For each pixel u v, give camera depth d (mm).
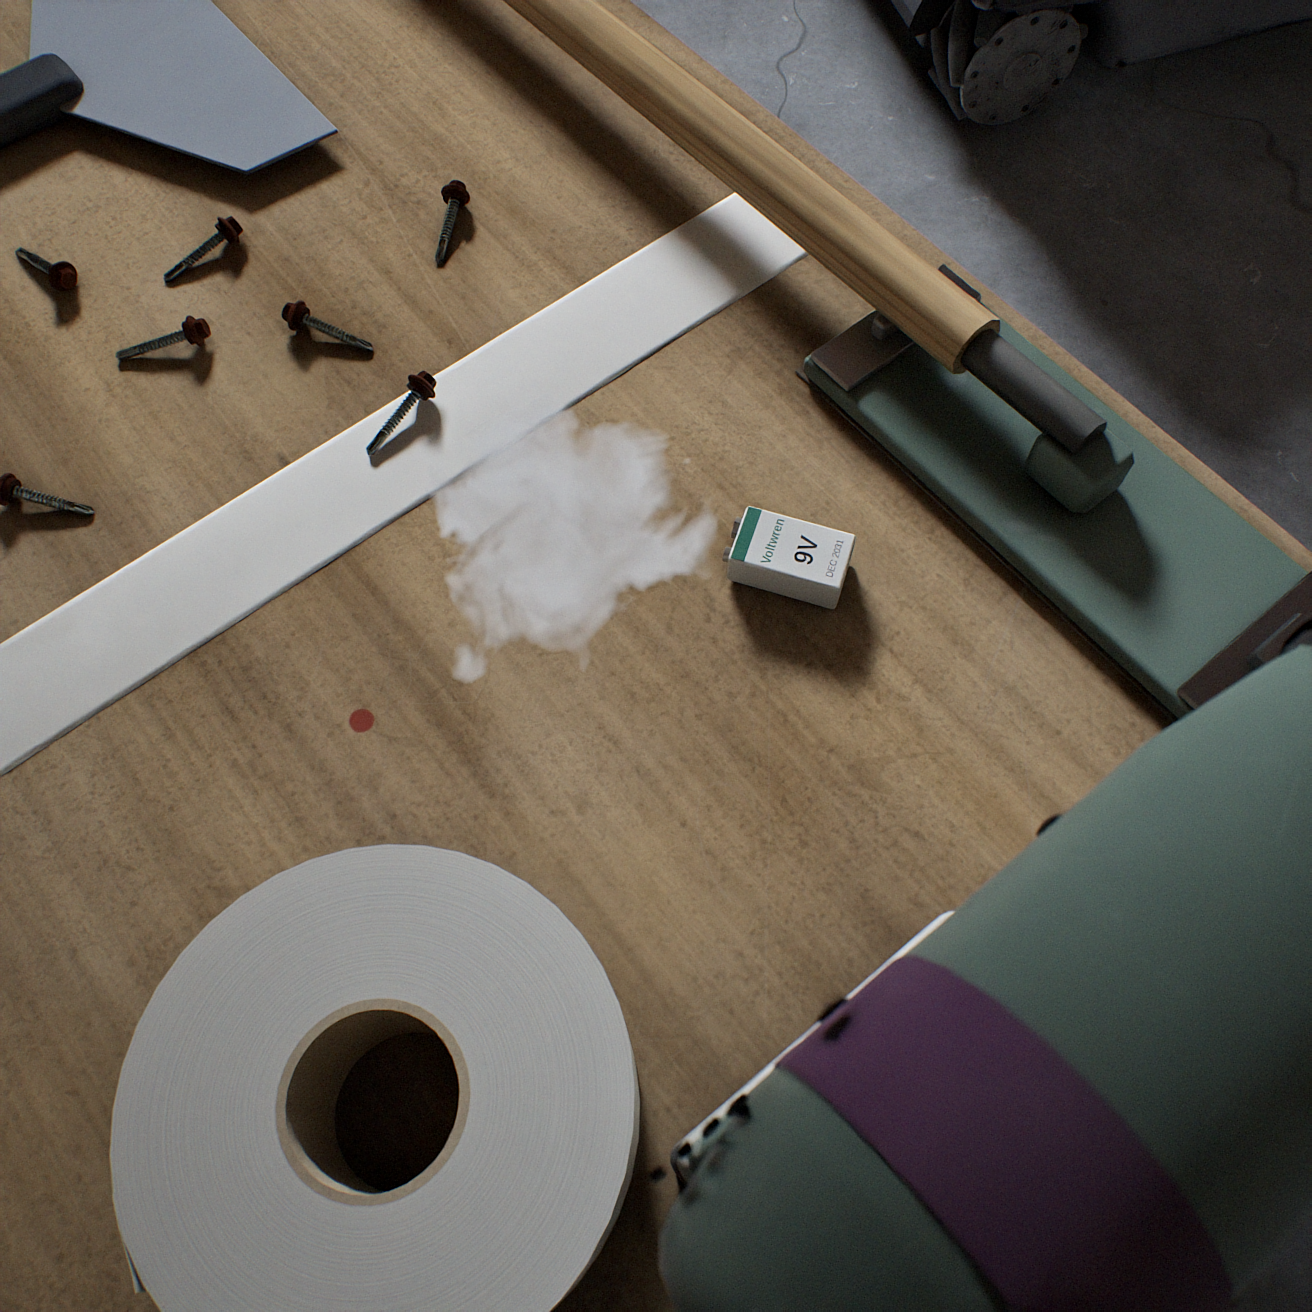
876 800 414
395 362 505
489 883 351
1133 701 428
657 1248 353
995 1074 143
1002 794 414
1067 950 152
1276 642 409
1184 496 453
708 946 392
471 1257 306
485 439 484
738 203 541
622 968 390
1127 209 792
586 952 341
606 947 393
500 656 441
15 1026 385
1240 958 147
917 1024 153
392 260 531
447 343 509
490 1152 318
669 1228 157
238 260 533
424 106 575
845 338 485
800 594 443
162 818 416
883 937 392
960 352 449
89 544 467
